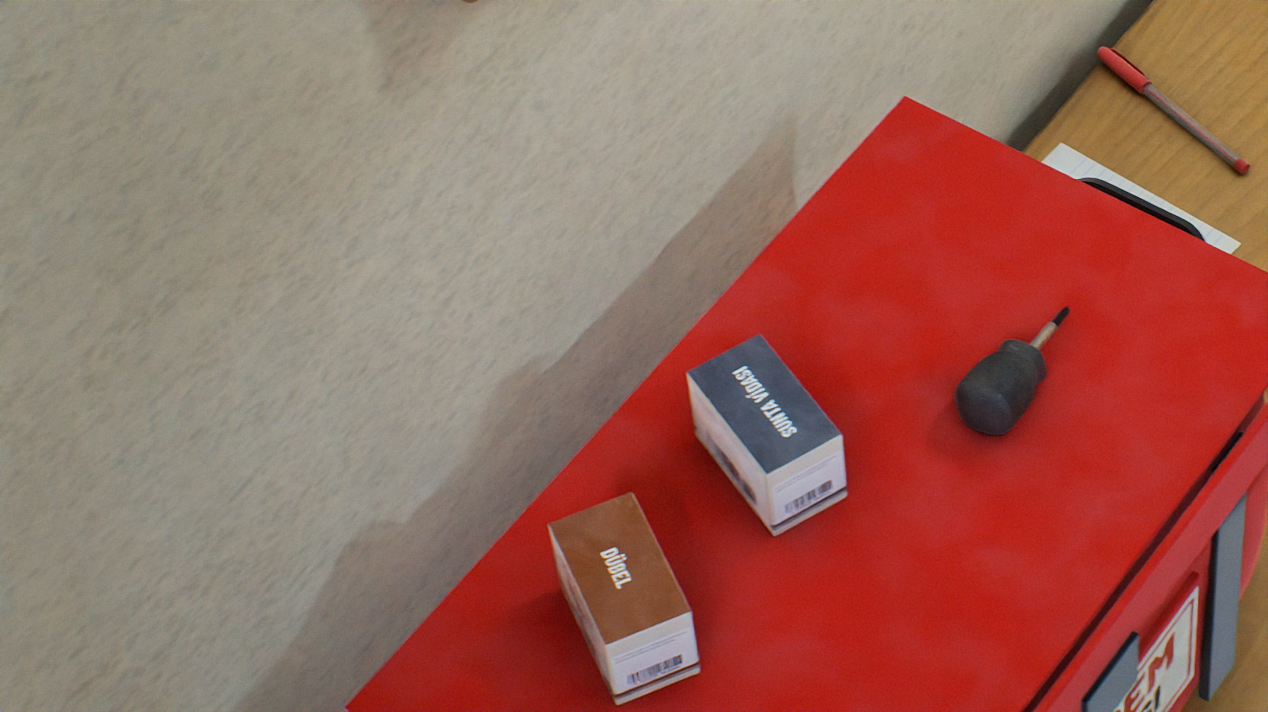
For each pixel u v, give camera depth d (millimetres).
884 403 1735
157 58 1390
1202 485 1729
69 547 1486
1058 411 1730
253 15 1436
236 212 1488
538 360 1792
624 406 1737
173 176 1435
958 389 1707
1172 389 1738
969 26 2097
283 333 1563
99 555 1509
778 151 1937
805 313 1777
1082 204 1824
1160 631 1740
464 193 1651
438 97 1593
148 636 1573
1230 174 2186
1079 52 2276
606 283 1822
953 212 1822
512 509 1839
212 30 1415
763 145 1917
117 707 1576
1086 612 1647
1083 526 1681
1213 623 1832
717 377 1679
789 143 1945
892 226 1816
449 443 1746
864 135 2031
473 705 1617
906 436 1721
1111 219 1817
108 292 1430
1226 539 1783
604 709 1614
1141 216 1818
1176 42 2267
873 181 1838
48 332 1405
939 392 1740
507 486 1822
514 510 1841
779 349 1761
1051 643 1635
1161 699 1795
